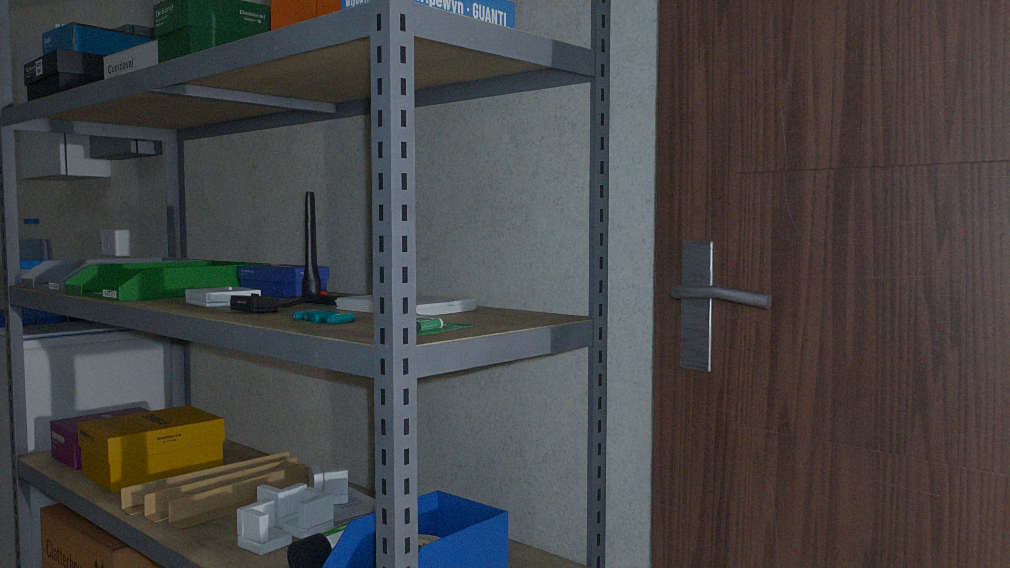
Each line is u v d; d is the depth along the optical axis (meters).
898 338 0.843
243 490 1.681
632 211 1.283
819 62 0.880
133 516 1.599
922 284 0.825
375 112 0.988
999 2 0.762
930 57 0.805
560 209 1.380
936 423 0.822
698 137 0.990
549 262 1.402
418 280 1.634
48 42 1.905
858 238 0.866
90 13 2.650
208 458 1.887
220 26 1.434
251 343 1.216
